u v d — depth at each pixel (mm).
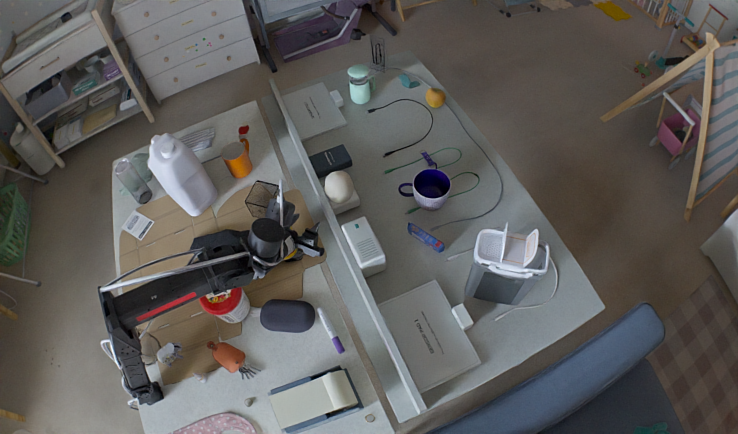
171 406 909
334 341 975
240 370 949
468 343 949
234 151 1288
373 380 1619
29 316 1845
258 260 729
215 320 1040
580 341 1606
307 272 1100
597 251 1834
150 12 2123
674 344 1506
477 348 950
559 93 2455
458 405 1527
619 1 3207
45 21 1968
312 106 1433
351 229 1061
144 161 1369
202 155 1368
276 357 977
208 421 885
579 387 964
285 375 950
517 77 2556
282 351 985
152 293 657
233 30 2500
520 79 2544
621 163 2114
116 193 1315
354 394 870
